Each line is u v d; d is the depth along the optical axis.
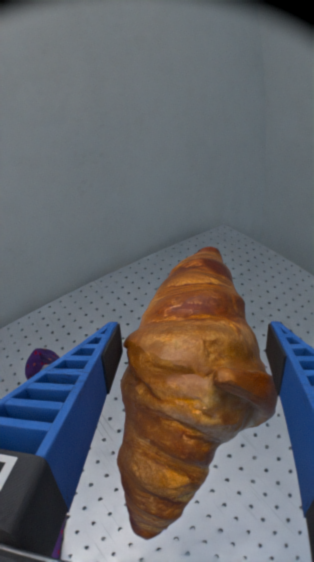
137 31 0.438
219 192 0.848
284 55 0.541
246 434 0.431
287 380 0.104
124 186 0.684
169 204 0.783
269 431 0.428
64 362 0.116
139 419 0.138
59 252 0.697
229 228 0.816
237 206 0.922
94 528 0.367
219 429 0.126
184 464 0.130
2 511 0.057
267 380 0.122
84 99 0.505
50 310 0.670
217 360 0.125
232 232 0.800
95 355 0.116
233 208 0.917
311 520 0.065
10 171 0.525
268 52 0.572
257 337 0.550
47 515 0.069
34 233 0.635
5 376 0.562
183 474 0.131
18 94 0.432
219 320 0.136
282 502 0.353
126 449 0.142
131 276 0.713
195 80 0.582
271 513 0.346
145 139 0.633
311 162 0.723
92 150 0.589
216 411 0.123
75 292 0.700
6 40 0.341
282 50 0.532
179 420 0.127
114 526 0.367
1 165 0.508
